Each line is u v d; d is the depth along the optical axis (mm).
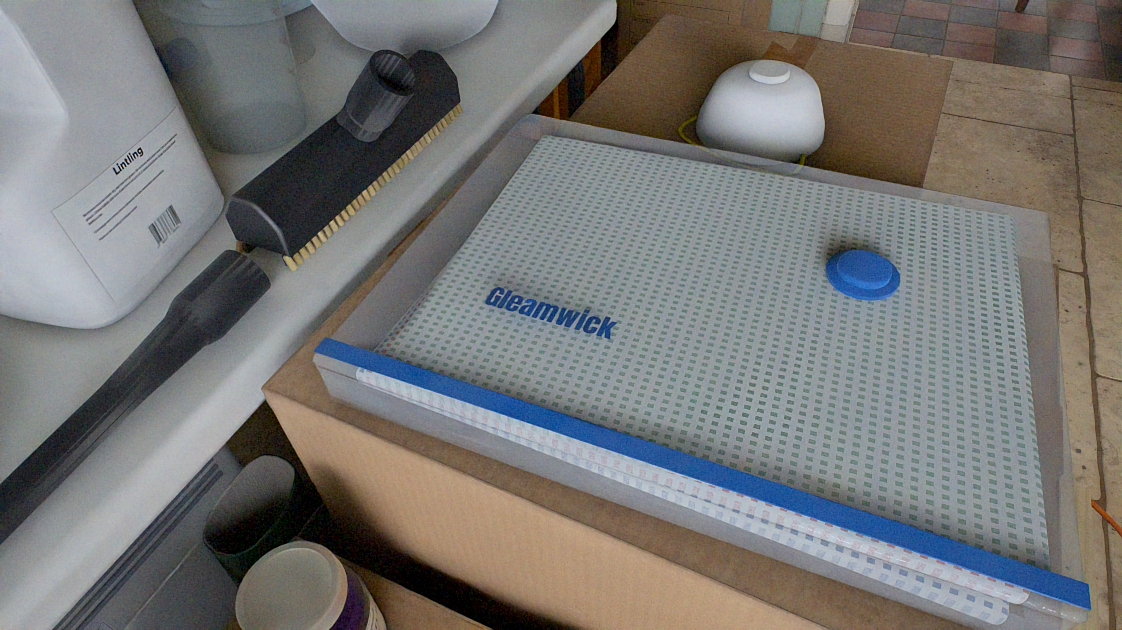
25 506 393
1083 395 1333
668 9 1791
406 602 500
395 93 532
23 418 451
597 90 743
